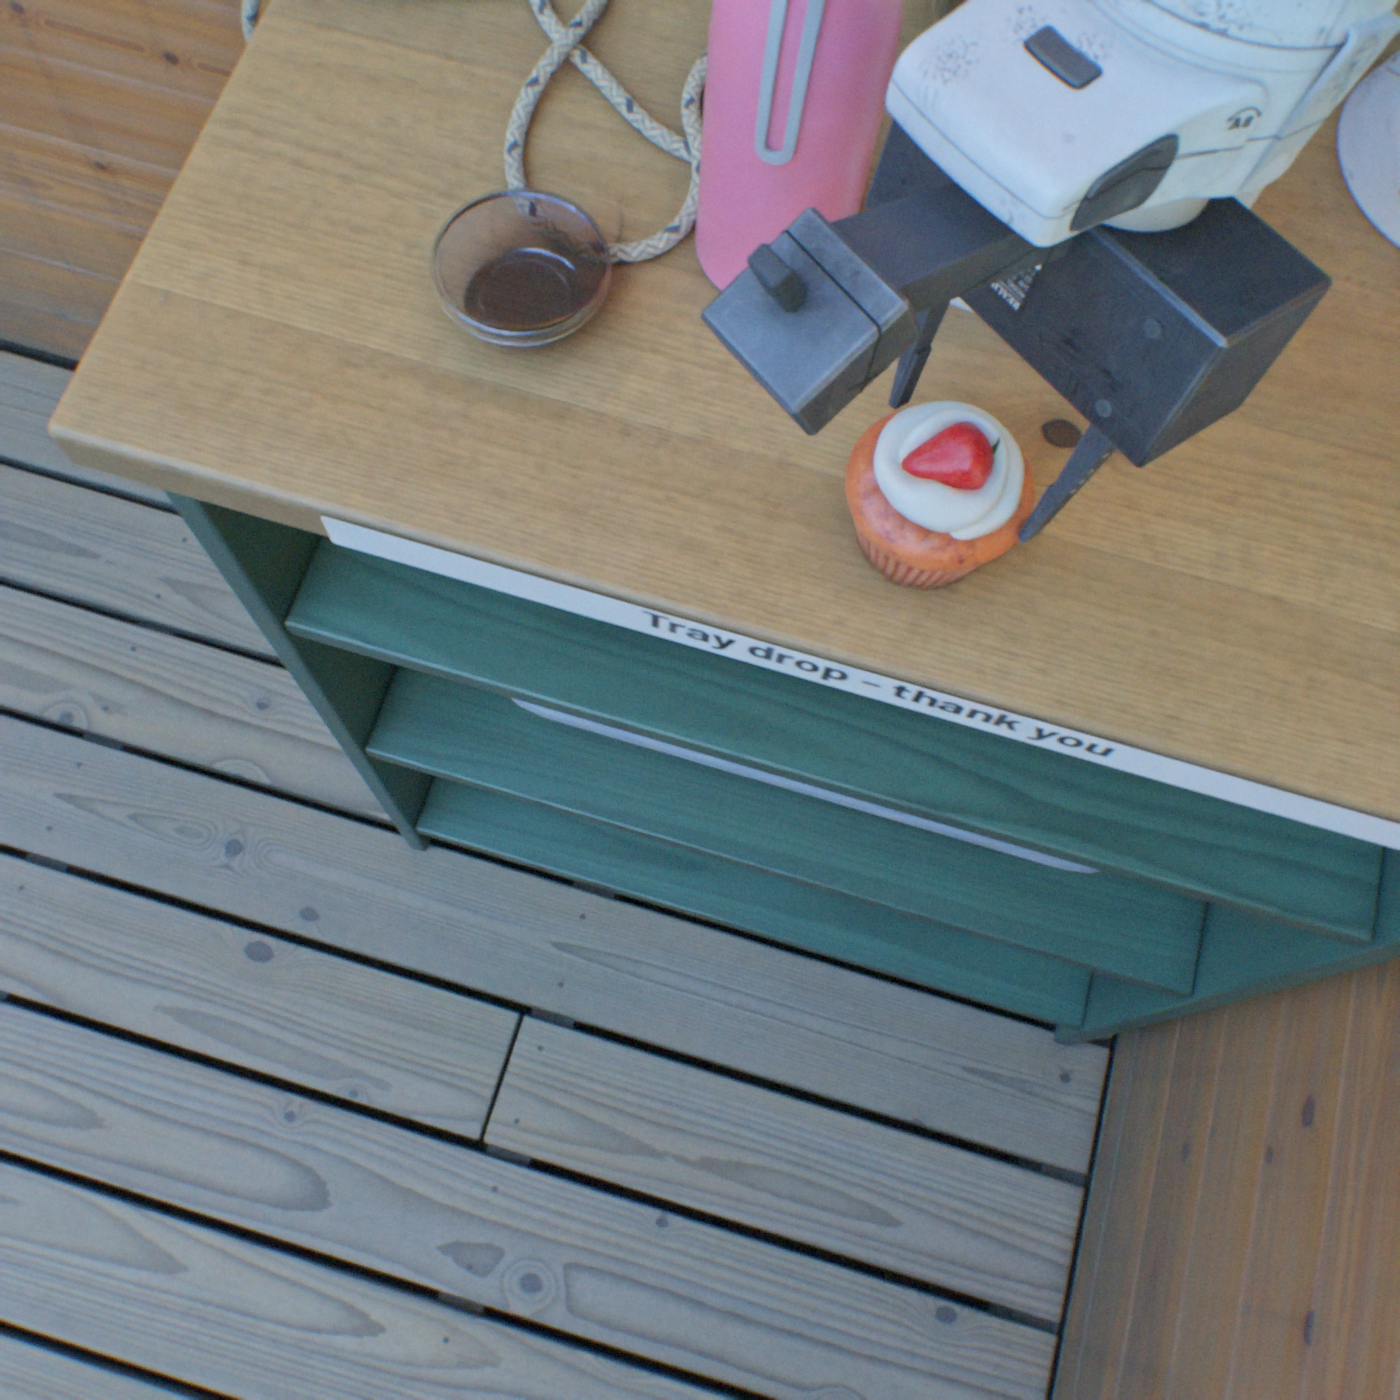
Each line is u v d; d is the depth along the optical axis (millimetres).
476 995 1561
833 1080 1422
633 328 605
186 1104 1392
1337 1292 879
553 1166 1502
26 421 1647
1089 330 416
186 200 619
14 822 1483
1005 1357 1340
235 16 1031
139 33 1080
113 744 1545
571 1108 1404
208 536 742
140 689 1539
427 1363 1320
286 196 622
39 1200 1357
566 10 664
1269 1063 1073
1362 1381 822
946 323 611
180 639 1561
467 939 1458
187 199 619
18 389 1662
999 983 1362
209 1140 1381
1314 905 827
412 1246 1355
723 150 528
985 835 849
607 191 629
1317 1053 999
